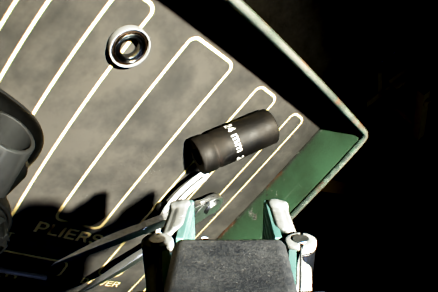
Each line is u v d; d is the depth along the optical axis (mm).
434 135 2928
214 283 91
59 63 263
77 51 264
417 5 1796
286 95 402
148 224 379
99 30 263
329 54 1700
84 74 278
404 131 2571
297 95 410
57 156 310
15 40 235
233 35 323
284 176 480
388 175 2895
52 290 415
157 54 299
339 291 4410
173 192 410
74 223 366
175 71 318
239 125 365
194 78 332
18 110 256
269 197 484
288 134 444
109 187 361
